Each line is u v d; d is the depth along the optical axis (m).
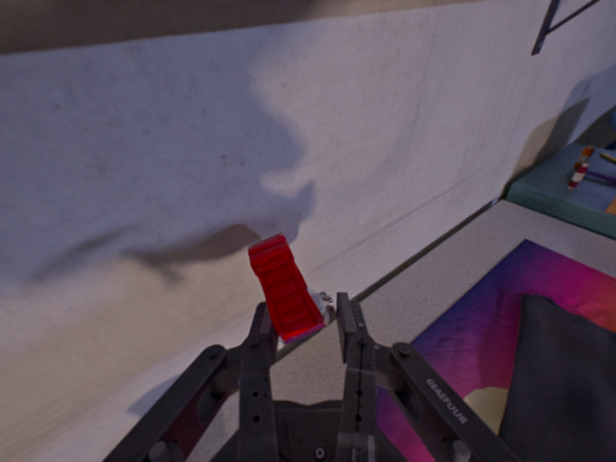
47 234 0.150
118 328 0.205
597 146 1.049
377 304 0.398
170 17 0.136
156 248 0.191
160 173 0.169
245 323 0.293
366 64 0.220
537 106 0.483
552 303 0.370
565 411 0.266
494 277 0.417
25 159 0.130
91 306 0.184
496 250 0.462
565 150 0.668
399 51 0.234
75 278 0.169
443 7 0.239
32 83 0.120
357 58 0.213
